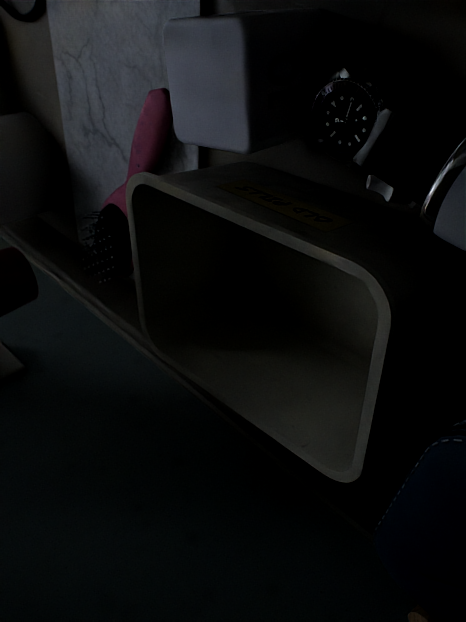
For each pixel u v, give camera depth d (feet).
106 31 1.442
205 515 1.313
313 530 1.301
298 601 1.170
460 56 0.872
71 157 1.841
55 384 1.612
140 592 1.162
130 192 1.159
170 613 1.133
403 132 0.789
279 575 1.211
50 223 2.227
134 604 1.142
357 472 0.995
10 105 2.059
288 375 1.261
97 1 1.419
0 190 1.844
